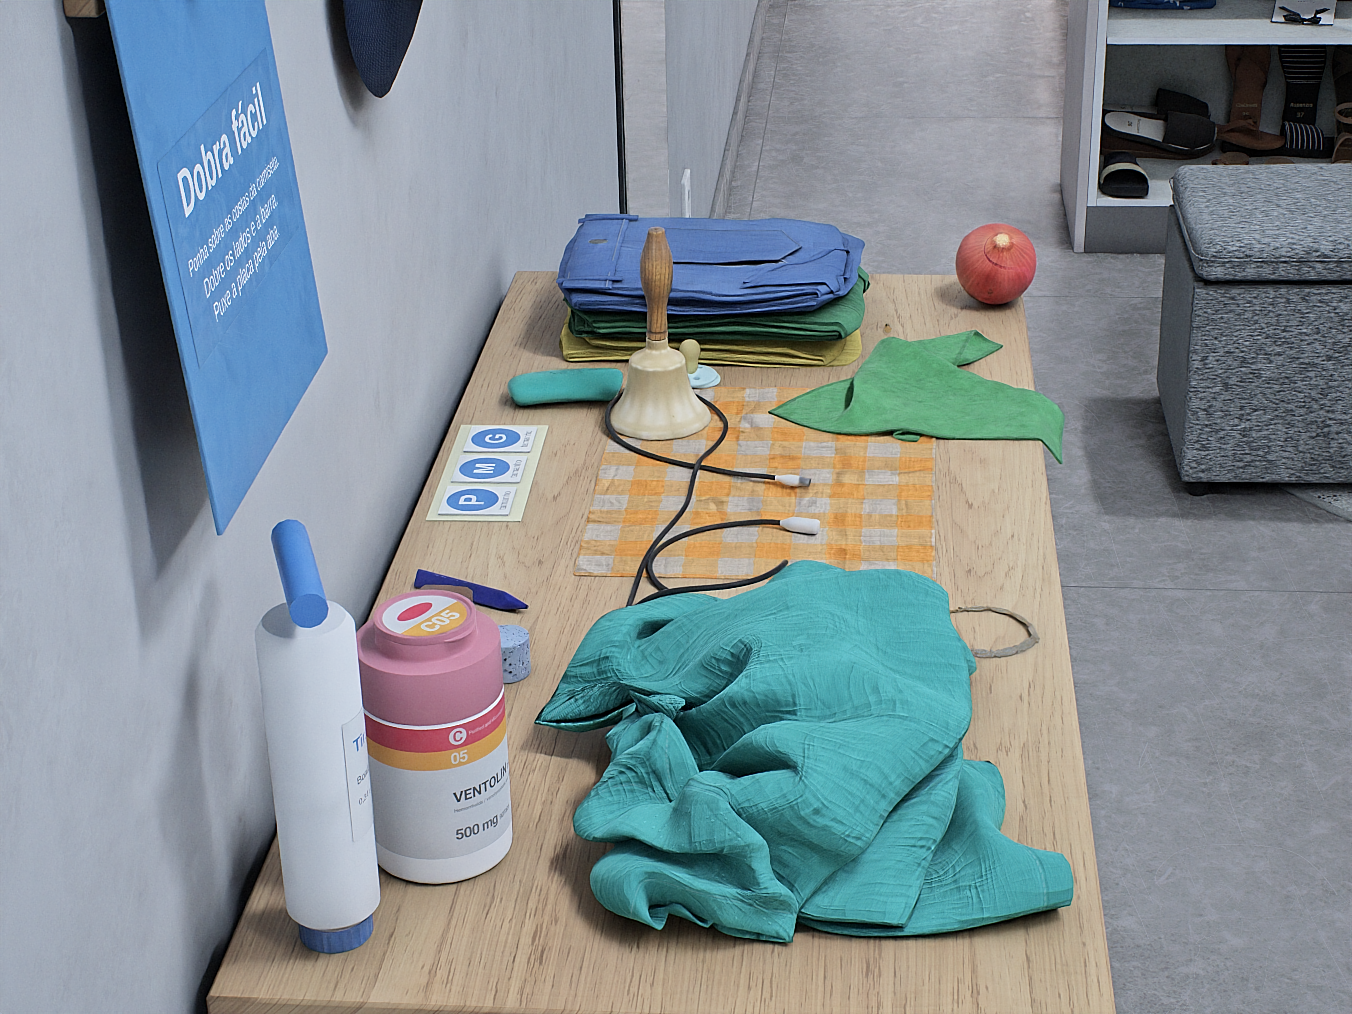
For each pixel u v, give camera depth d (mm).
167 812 1178
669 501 1712
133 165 1105
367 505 1623
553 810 1350
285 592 1131
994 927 1239
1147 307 4448
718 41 4866
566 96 2586
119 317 1089
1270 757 3011
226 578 1276
